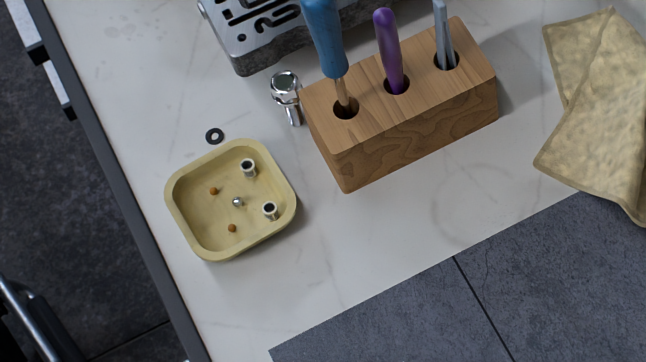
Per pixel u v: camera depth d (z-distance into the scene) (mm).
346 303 979
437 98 979
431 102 978
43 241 2056
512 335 956
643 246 979
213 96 1067
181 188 1019
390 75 966
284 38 1017
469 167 1022
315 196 1020
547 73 1055
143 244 1006
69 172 2107
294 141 1043
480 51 995
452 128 1015
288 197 999
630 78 1019
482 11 1085
